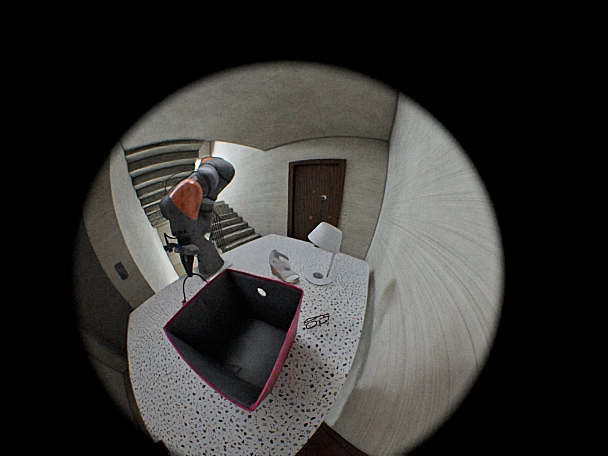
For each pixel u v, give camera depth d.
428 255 0.189
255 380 0.275
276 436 0.115
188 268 0.323
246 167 2.022
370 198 1.198
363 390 0.207
